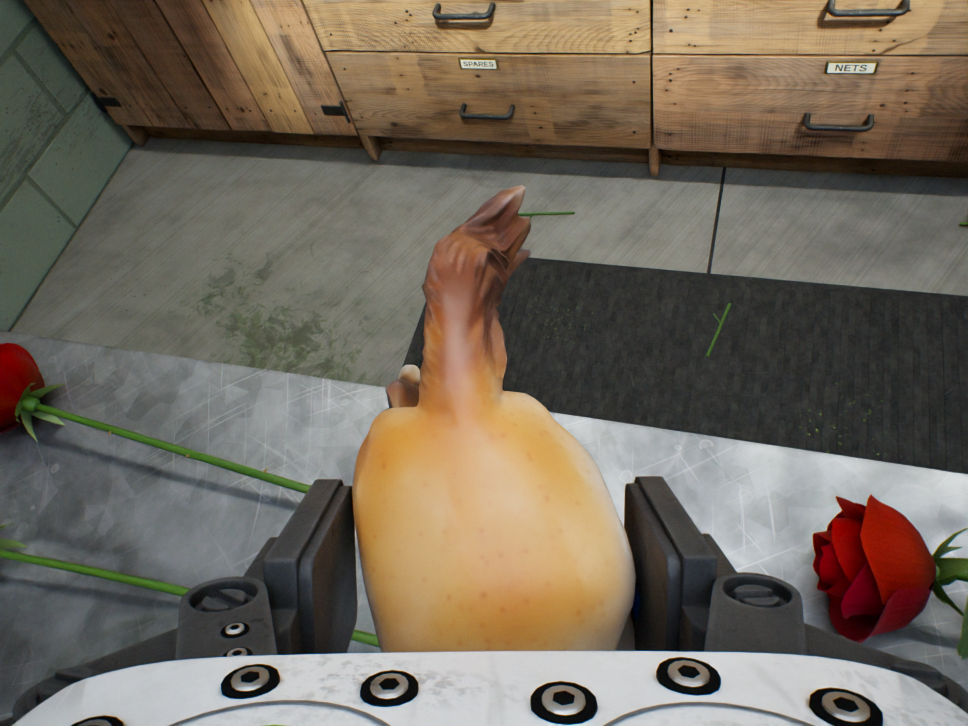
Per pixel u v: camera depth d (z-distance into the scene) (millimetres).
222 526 475
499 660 82
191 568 464
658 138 1634
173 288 1859
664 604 122
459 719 70
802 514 413
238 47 1722
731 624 103
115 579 452
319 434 497
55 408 516
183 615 107
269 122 1909
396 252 1784
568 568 131
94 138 2053
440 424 142
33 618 467
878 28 1308
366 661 83
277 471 488
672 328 1531
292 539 125
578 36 1470
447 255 167
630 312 1571
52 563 462
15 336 595
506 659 83
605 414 1460
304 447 494
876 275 1513
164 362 553
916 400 1360
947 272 1488
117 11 1726
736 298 1541
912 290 1481
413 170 1917
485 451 139
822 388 1407
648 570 134
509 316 1621
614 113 1605
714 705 73
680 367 1482
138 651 108
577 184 1789
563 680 77
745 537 412
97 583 471
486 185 1843
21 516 507
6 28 1780
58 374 566
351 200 1903
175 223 1980
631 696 74
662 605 123
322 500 142
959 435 1316
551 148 1818
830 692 74
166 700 76
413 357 1615
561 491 137
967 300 1445
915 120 1439
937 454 1305
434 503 135
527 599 129
